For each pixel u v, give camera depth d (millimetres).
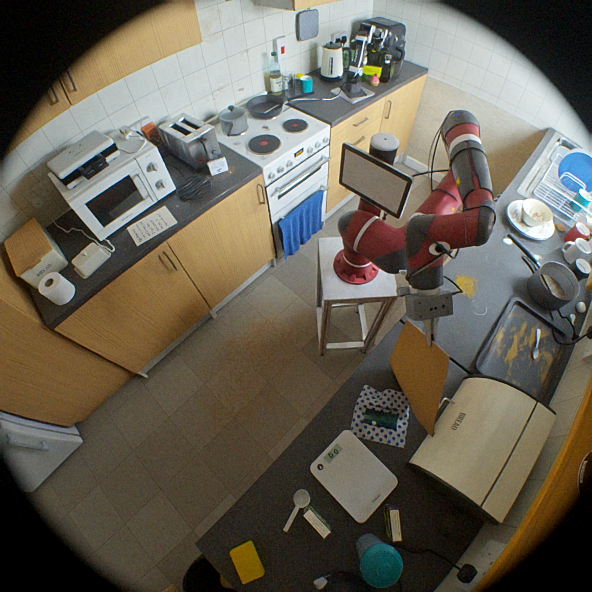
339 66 1838
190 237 1429
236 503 815
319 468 839
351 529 778
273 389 1863
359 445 867
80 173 1072
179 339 1994
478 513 661
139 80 1265
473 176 678
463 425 790
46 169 1199
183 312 1756
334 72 1858
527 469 673
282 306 2137
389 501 808
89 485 1599
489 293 1114
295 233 2017
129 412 1809
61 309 1130
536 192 1388
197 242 1486
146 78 1283
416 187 2680
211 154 1464
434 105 2236
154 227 1315
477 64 1778
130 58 937
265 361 1949
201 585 1067
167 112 1483
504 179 2241
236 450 1702
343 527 781
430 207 902
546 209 1224
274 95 1755
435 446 799
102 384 1628
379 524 781
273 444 1715
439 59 1940
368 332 1698
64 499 1548
